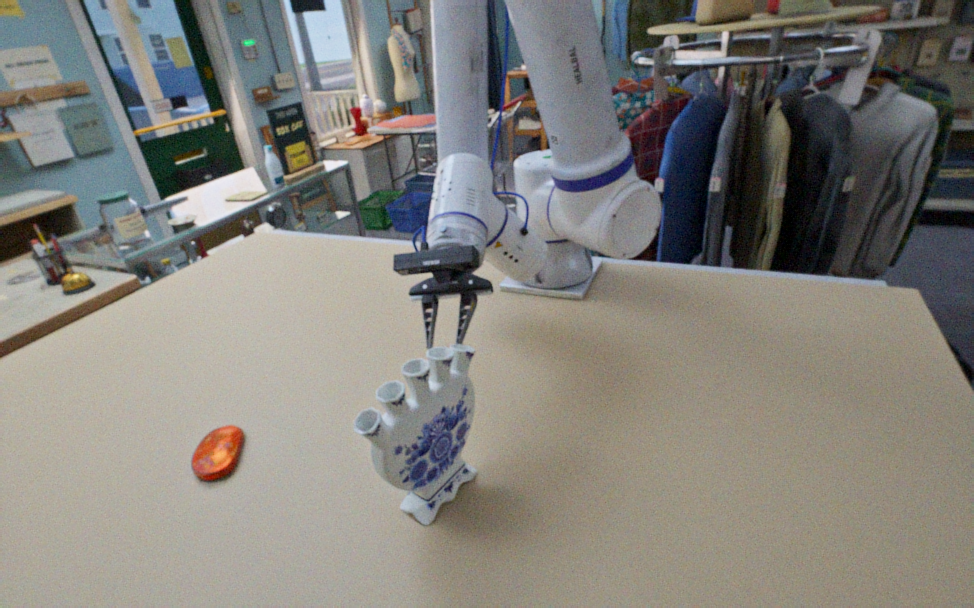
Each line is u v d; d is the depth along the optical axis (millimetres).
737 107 1710
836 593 562
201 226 1847
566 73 833
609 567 615
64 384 1096
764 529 637
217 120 4109
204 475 797
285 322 1237
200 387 1034
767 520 647
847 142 1495
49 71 2937
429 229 825
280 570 657
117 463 863
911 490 663
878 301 1052
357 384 988
